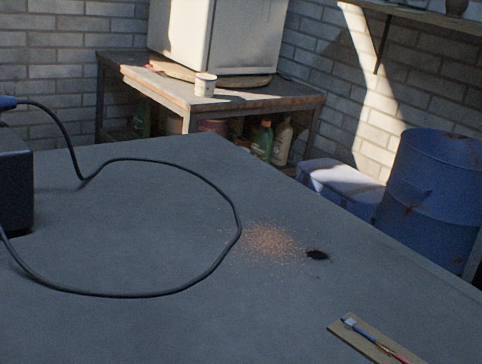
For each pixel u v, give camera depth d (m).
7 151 0.391
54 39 2.437
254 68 2.392
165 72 2.298
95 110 2.722
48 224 0.447
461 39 2.004
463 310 0.429
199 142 0.683
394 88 2.262
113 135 2.672
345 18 2.404
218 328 0.362
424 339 0.387
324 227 0.523
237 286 0.410
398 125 2.274
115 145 0.629
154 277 0.403
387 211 1.887
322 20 2.509
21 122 2.497
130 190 0.529
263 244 0.474
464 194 1.684
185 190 0.548
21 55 2.371
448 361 0.369
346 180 2.259
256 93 2.300
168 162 0.600
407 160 1.780
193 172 0.587
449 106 2.082
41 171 0.535
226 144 0.692
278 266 0.445
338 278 0.443
